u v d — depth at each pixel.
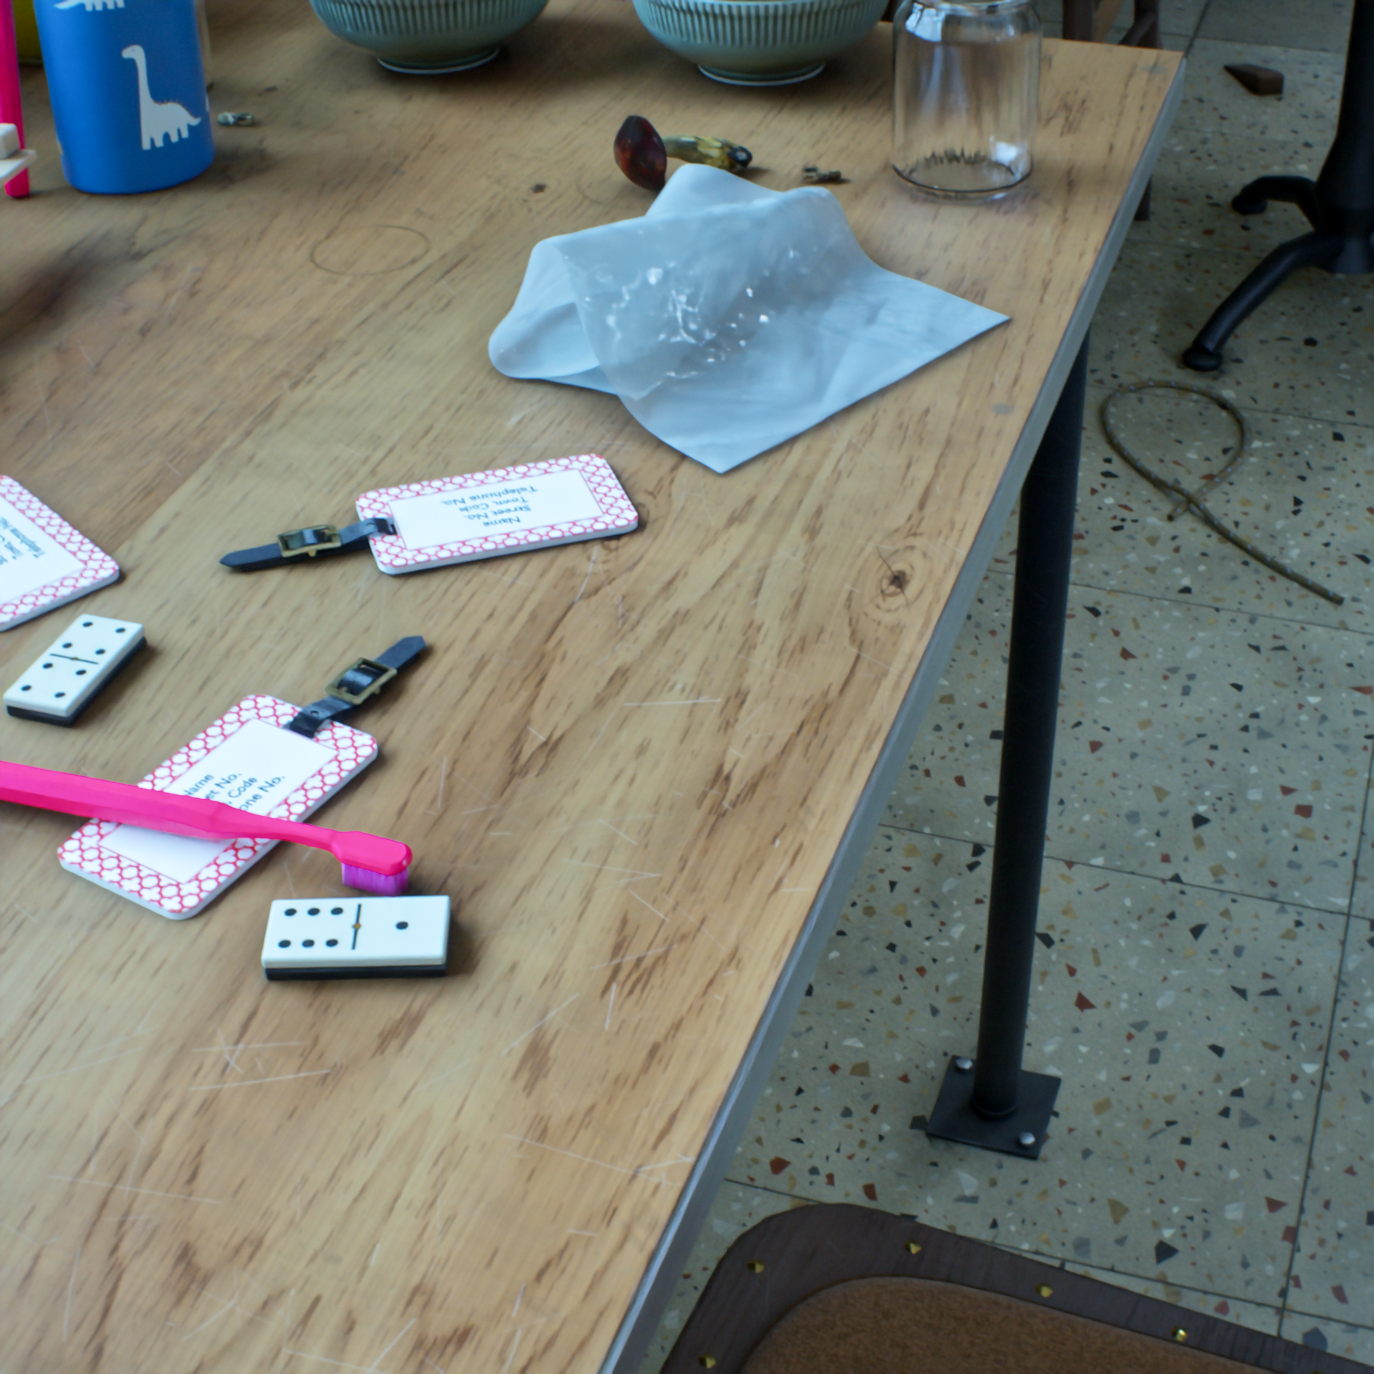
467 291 0.896
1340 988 1.599
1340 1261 1.393
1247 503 2.158
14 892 0.600
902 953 1.654
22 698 0.661
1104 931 1.663
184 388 0.838
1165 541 2.106
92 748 0.652
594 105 1.063
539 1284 0.483
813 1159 1.491
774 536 0.732
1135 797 1.792
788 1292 0.843
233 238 0.952
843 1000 1.616
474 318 0.875
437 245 0.934
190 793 0.627
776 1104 1.534
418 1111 0.528
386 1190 0.507
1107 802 1.788
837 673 0.667
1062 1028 1.581
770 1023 0.550
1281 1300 1.370
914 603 0.696
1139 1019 1.584
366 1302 0.481
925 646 0.677
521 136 1.033
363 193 0.985
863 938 1.669
